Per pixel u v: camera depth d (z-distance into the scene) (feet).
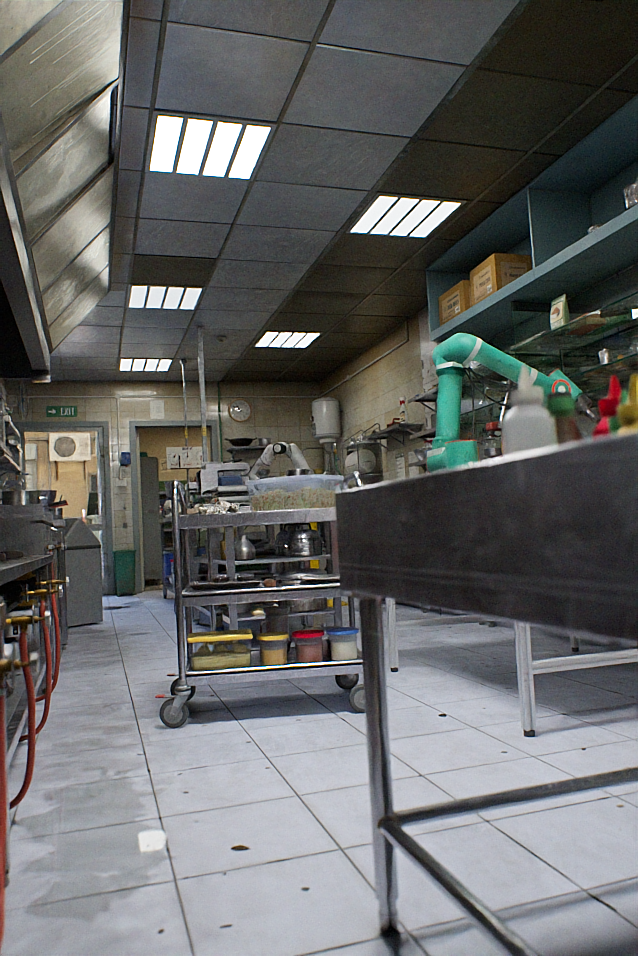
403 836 3.601
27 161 9.670
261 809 5.654
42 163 10.165
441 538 2.854
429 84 10.808
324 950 3.693
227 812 5.628
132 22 9.165
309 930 3.890
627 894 4.068
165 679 11.094
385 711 3.897
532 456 2.246
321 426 29.039
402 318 23.097
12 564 6.407
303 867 4.632
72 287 15.743
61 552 14.874
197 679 8.255
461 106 11.436
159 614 20.674
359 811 5.507
